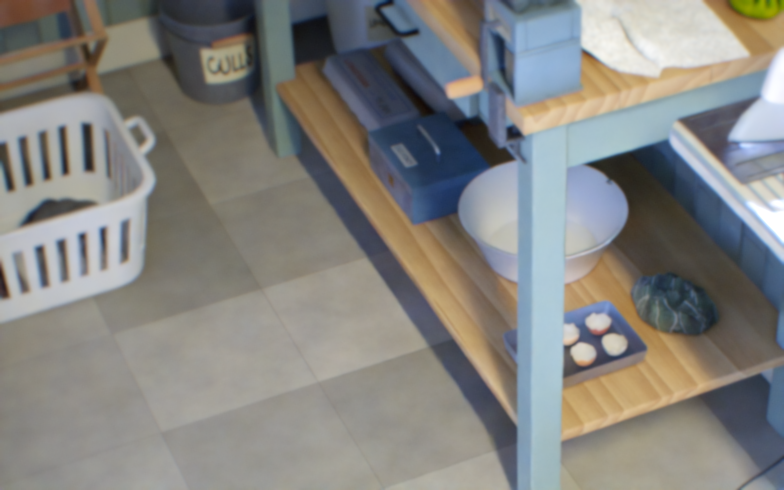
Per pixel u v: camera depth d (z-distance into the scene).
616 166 3.585
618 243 3.406
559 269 2.780
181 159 3.932
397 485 3.213
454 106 3.618
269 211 3.794
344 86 3.685
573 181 3.425
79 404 3.364
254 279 3.630
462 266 3.355
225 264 3.665
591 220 3.419
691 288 3.213
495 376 3.136
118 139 3.633
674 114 2.701
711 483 3.217
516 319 3.246
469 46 2.659
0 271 3.506
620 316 3.211
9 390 3.392
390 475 3.231
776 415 3.291
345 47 4.188
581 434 3.307
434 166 3.441
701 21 2.707
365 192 3.522
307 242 3.717
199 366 3.441
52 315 3.551
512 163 3.422
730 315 3.255
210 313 3.554
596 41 2.614
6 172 3.903
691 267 3.354
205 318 3.543
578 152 2.663
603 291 3.303
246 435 3.304
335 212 3.790
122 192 3.845
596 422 3.057
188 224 3.762
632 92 2.583
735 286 3.315
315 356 3.461
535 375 2.902
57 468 3.242
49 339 3.498
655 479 3.224
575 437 3.302
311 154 3.943
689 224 3.449
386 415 3.343
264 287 3.612
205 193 3.841
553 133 2.605
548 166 2.640
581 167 3.414
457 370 3.433
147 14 4.158
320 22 4.343
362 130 3.676
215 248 3.703
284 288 3.609
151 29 4.174
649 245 3.402
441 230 3.434
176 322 3.534
